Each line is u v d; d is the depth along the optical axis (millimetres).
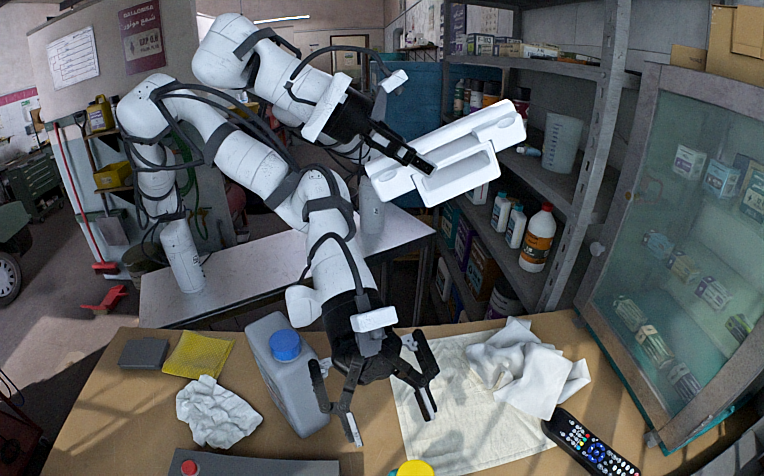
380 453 435
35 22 3833
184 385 535
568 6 916
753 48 185
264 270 989
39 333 1697
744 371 211
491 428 454
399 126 1645
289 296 335
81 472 340
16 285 2019
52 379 1387
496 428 453
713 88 250
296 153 5151
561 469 368
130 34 1381
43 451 980
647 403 386
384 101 410
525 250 910
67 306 1986
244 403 507
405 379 343
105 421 439
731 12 199
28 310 1892
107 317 1922
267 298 915
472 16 1848
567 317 655
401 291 2184
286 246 1106
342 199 419
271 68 359
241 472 353
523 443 421
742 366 216
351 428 289
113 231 1972
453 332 651
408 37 3452
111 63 1457
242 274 972
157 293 887
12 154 4006
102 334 1776
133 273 1873
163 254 2200
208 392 525
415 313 1393
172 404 496
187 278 865
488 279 1280
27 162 3256
